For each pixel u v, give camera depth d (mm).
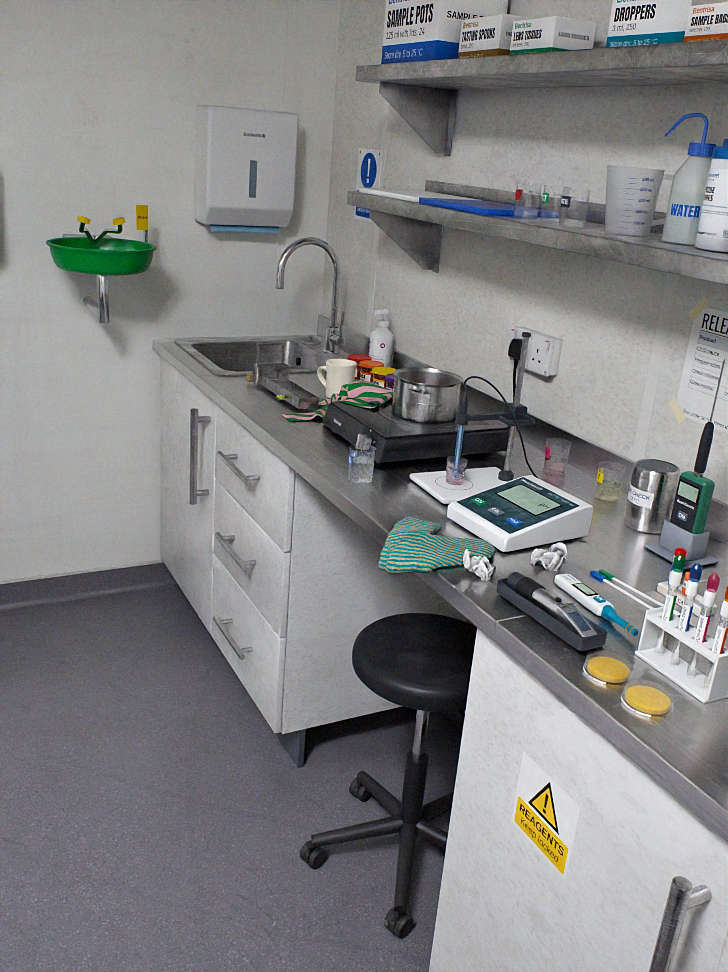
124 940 1840
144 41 2625
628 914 1165
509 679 1352
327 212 3059
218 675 2760
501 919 1437
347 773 2378
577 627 1286
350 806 2261
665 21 1495
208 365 2639
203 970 1788
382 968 1824
